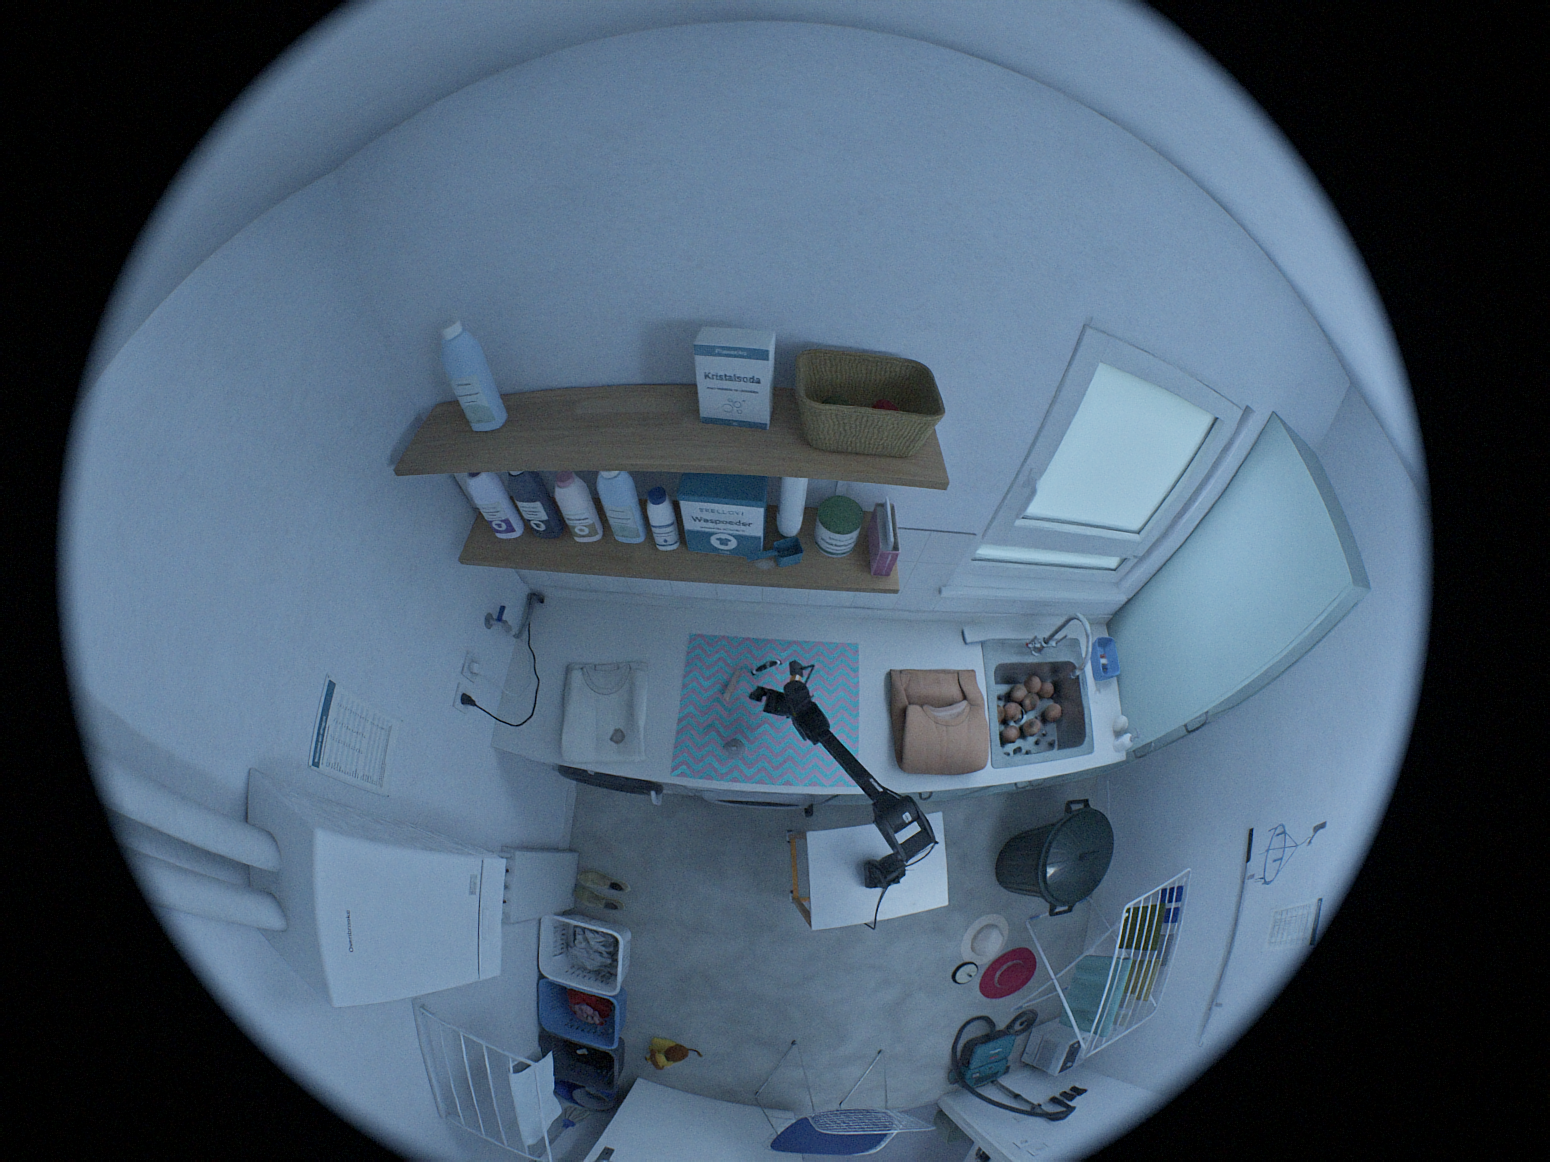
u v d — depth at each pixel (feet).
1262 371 1.537
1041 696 5.281
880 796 3.020
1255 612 2.236
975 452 3.225
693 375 2.939
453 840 2.960
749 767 4.532
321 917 0.876
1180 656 3.493
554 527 3.655
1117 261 1.626
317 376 1.893
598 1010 4.437
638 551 3.679
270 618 1.688
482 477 3.182
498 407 2.723
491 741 4.601
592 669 5.086
